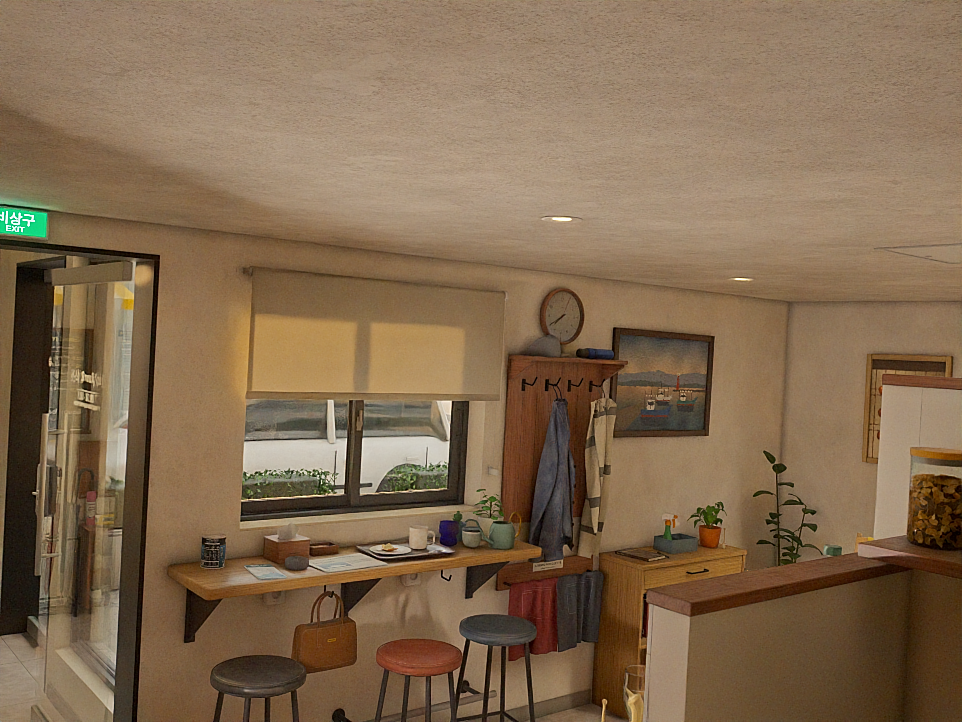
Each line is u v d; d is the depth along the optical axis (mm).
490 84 1356
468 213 2688
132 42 1247
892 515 1834
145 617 3405
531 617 4466
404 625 4113
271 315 3596
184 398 3462
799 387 5731
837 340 5544
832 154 1689
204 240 3484
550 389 4566
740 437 5553
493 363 4281
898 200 2116
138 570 3386
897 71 1198
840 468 5499
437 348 4083
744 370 5551
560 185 2153
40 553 4065
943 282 4013
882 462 1854
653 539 5109
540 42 1159
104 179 2420
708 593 1445
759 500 5696
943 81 1229
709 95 1353
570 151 1781
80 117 1713
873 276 3912
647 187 2120
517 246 3488
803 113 1423
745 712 1487
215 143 1884
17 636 5412
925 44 1093
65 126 1798
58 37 1242
